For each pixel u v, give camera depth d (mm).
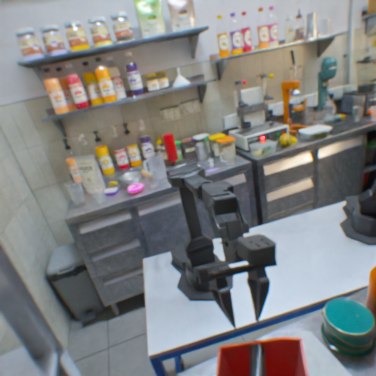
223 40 1860
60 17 1684
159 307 918
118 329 1815
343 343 577
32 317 290
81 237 1598
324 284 869
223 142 1827
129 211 1632
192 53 1989
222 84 2142
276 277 937
